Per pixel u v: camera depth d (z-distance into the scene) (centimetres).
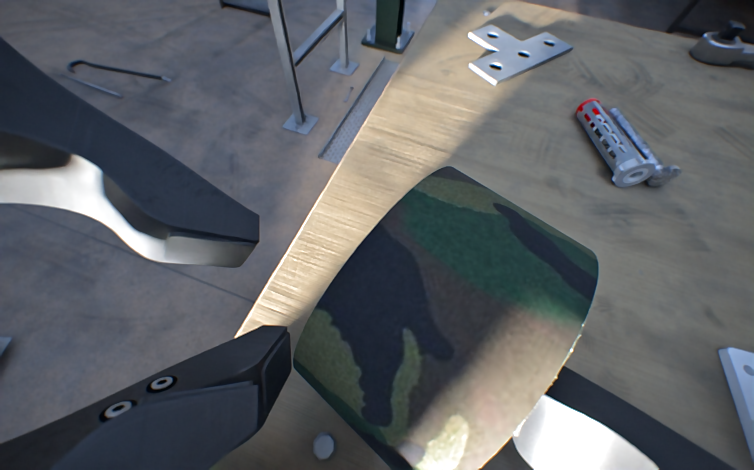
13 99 5.3
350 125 156.0
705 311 18.2
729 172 24.9
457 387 6.5
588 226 21.1
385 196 21.5
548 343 6.4
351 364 7.5
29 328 96.3
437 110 26.9
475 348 6.5
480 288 6.9
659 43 36.2
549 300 6.8
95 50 177.8
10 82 5.4
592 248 20.2
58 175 6.0
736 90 31.6
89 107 6.1
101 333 96.8
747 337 17.5
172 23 198.7
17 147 5.3
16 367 90.4
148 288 105.3
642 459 5.2
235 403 5.6
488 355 6.4
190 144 142.5
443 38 33.8
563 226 21.0
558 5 249.1
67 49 176.7
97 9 202.5
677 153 25.8
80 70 167.0
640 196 22.9
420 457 7.1
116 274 107.3
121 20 197.0
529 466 13.7
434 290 7.0
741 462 14.3
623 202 22.5
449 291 6.9
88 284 104.8
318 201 20.9
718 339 17.4
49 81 5.8
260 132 149.6
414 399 6.9
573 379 7.3
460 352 6.6
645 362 16.5
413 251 7.4
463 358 6.5
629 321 17.6
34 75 5.7
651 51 35.0
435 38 33.7
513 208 9.1
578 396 6.7
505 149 24.8
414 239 7.5
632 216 21.8
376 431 7.8
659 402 15.4
